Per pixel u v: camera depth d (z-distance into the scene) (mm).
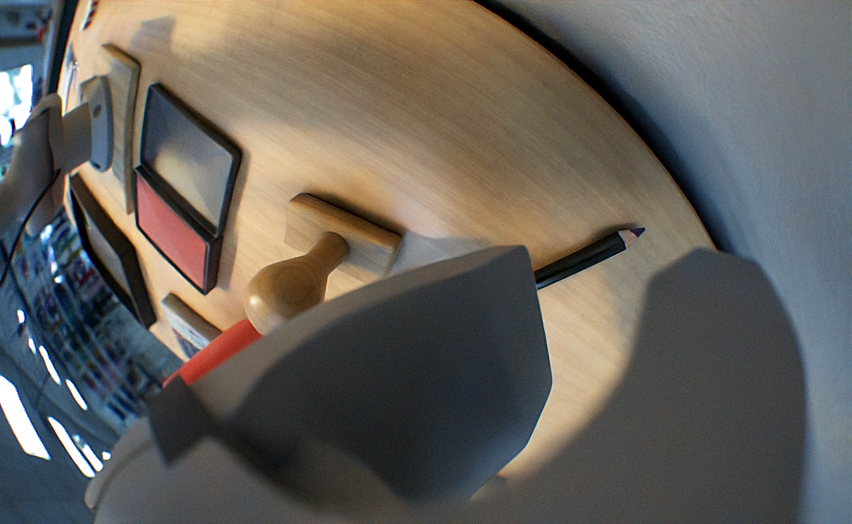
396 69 102
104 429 3573
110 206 209
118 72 102
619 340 151
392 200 136
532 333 80
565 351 165
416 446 59
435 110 109
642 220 111
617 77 85
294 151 132
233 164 135
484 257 69
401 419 57
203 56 107
